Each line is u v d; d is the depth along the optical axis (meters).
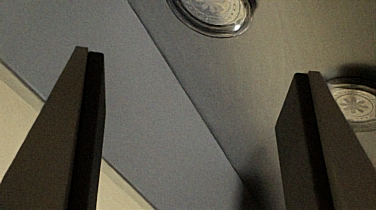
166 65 0.315
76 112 0.060
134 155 0.297
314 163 0.063
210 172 0.387
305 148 0.065
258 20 0.259
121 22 0.272
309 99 0.069
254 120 0.347
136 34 0.285
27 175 0.053
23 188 0.052
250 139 0.373
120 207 0.322
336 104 0.068
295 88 0.071
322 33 0.254
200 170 0.372
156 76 0.307
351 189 0.059
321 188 0.061
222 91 0.327
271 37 0.268
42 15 0.226
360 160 0.062
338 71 0.276
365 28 0.243
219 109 0.348
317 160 0.063
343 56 0.265
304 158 0.065
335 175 0.060
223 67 0.304
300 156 0.067
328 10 0.240
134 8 0.281
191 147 0.356
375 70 0.267
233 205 0.433
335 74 0.279
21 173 0.053
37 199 0.051
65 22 0.238
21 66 0.219
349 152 0.063
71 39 0.242
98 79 0.065
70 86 0.062
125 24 0.275
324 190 0.061
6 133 0.238
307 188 0.064
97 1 0.255
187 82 0.330
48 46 0.230
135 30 0.284
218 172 0.399
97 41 0.258
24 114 0.246
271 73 0.295
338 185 0.059
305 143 0.065
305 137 0.066
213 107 0.348
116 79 0.274
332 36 0.254
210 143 0.380
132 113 0.291
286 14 0.250
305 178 0.065
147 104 0.302
